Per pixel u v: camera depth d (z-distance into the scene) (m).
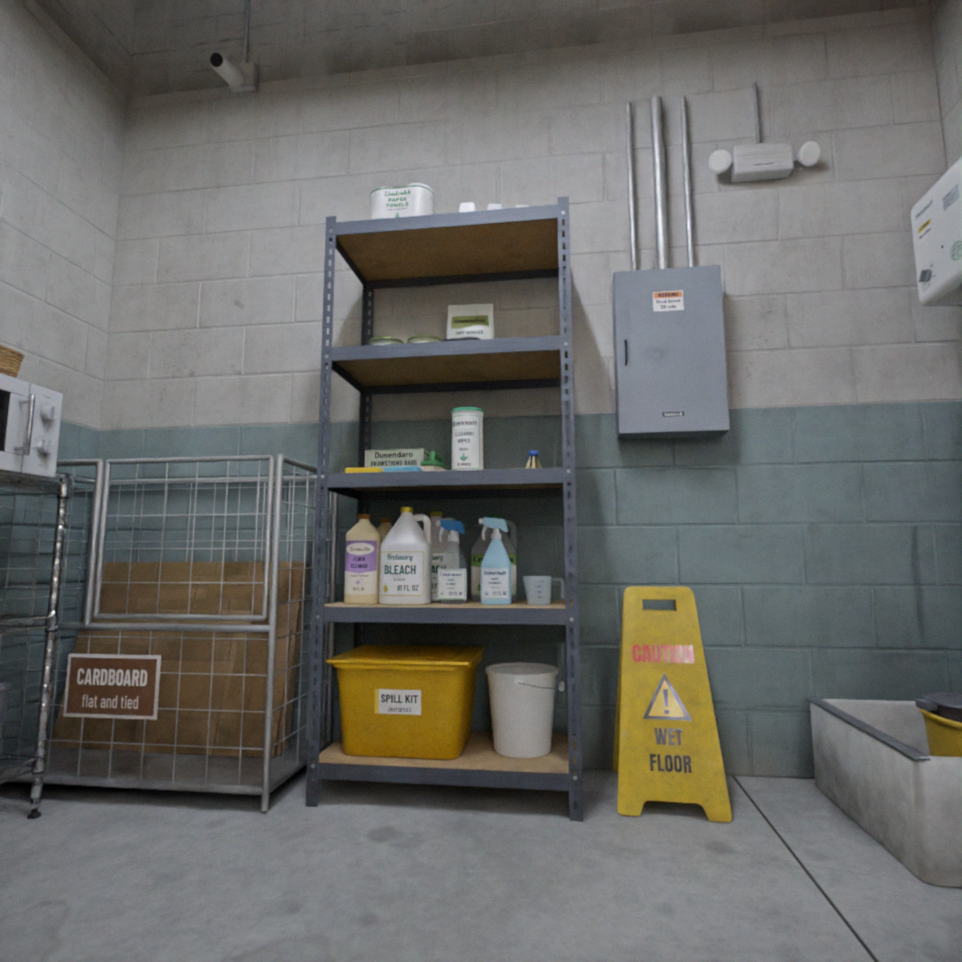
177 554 2.343
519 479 1.776
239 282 2.462
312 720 1.764
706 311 2.075
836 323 2.118
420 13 2.512
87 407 2.403
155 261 2.530
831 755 1.756
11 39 2.101
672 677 1.777
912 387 2.055
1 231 2.049
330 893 1.277
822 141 2.209
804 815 1.665
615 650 2.075
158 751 1.987
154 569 2.255
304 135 2.514
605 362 2.211
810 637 1.996
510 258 2.184
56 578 1.744
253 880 1.330
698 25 2.335
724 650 2.028
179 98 2.621
